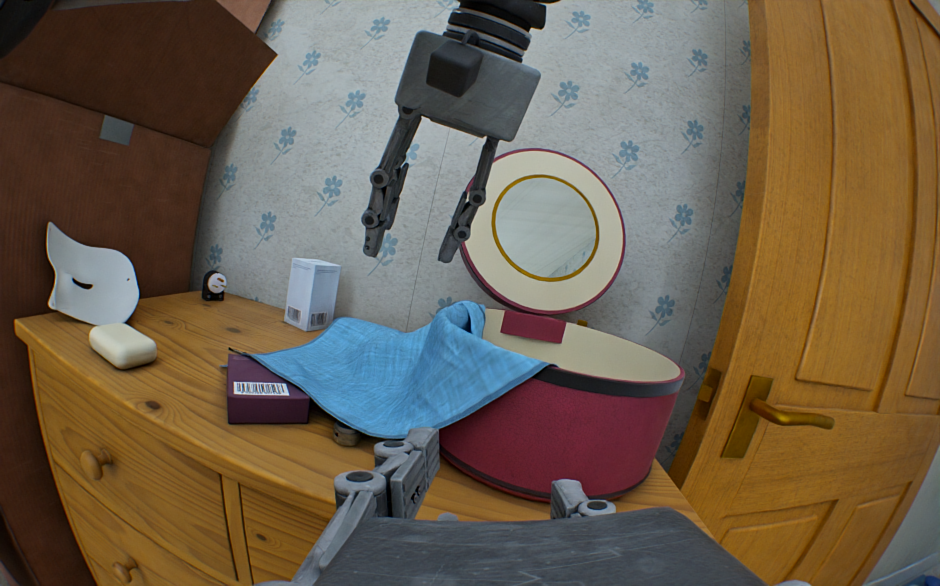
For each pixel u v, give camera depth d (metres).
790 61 0.309
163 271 0.537
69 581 0.254
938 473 0.636
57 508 0.278
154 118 0.417
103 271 0.362
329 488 0.221
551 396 0.245
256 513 0.232
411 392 0.340
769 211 0.330
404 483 0.096
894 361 0.361
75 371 0.219
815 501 0.383
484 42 0.212
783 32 0.304
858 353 0.359
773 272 0.337
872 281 0.348
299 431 0.281
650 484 0.302
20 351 0.249
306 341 0.512
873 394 0.377
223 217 0.666
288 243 0.664
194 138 0.529
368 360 0.412
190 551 0.246
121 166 0.387
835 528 0.397
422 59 0.212
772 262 0.336
